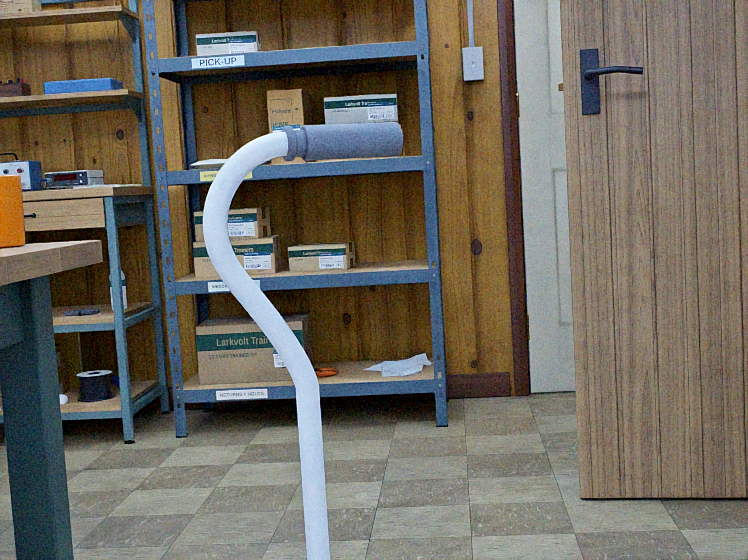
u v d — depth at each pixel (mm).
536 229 3706
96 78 3769
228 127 3750
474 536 2307
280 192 3760
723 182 2373
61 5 3752
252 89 3730
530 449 3015
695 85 2362
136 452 3255
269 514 2551
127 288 3837
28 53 3778
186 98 3728
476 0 3641
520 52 3649
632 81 2385
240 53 3285
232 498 2703
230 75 3705
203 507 2640
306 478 846
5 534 2516
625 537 2245
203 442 3335
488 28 3648
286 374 3450
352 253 3537
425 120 3260
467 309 3751
